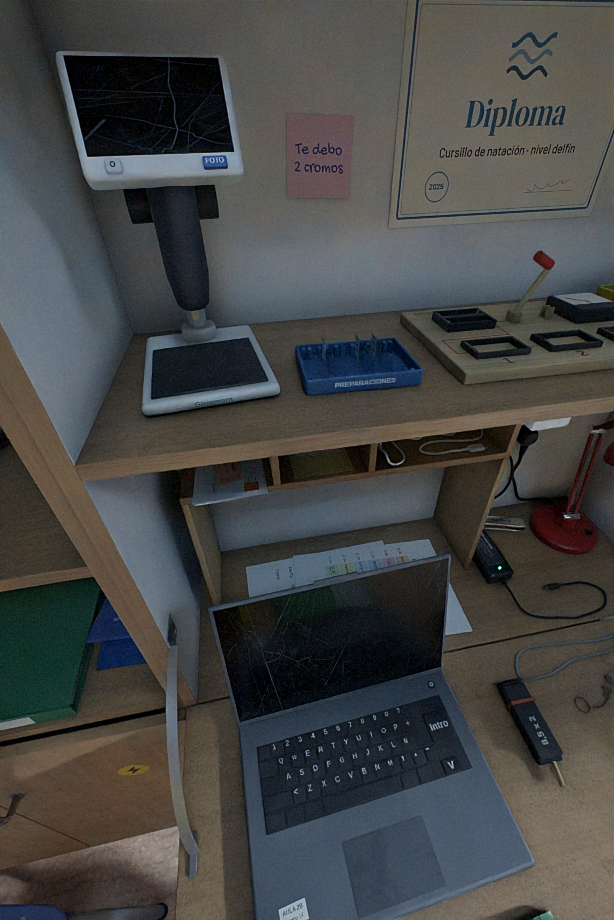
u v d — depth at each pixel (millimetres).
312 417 359
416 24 402
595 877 456
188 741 571
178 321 538
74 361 339
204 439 336
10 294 257
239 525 803
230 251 498
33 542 431
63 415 306
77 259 376
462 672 636
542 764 530
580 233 565
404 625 562
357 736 555
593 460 771
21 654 656
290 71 407
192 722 590
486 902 443
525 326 483
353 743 548
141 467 325
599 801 508
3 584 397
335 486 785
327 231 504
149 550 476
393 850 465
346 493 803
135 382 423
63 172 371
